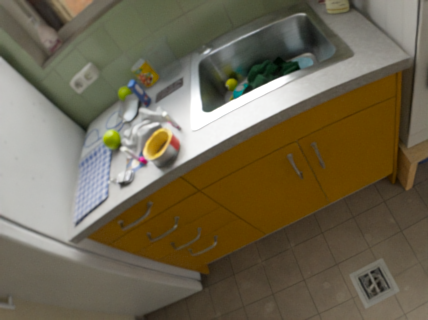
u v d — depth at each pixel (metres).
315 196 1.184
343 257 1.337
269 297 1.271
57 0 2.159
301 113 0.728
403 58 0.675
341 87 0.663
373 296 1.229
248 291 1.295
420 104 0.931
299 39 0.969
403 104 0.990
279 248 1.395
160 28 0.732
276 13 0.903
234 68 0.934
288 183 0.993
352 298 1.233
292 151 0.848
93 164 0.659
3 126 0.355
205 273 1.331
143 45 0.739
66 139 0.663
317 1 0.912
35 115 0.504
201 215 0.881
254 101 0.662
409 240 1.338
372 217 1.422
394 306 1.192
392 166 1.302
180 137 0.643
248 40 0.872
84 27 0.534
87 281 0.662
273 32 0.894
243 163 0.778
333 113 0.791
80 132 0.758
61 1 2.245
